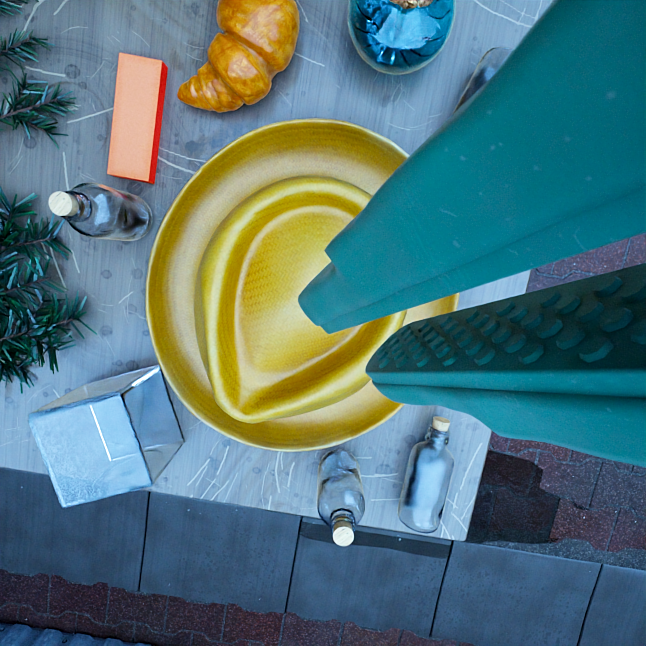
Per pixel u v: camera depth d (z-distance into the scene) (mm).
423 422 390
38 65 346
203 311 262
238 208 260
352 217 271
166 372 365
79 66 346
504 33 338
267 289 269
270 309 269
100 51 344
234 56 299
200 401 377
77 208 272
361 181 354
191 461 399
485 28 337
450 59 341
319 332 275
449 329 74
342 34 339
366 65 343
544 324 50
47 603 1401
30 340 361
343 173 353
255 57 306
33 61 346
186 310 375
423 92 345
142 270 372
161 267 360
